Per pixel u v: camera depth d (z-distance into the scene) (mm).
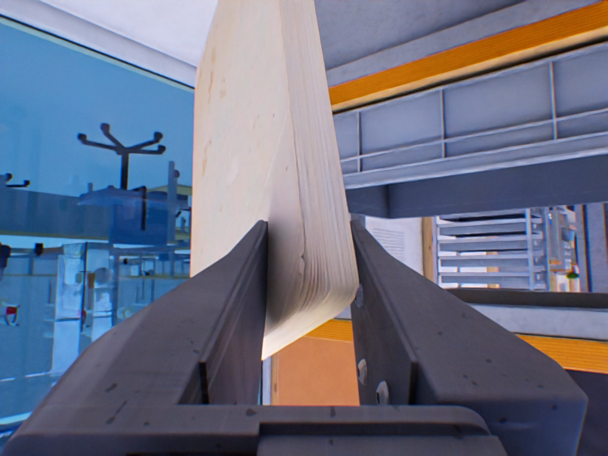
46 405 58
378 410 57
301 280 108
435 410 57
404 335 74
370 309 98
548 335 447
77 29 1765
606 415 540
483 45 513
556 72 485
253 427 54
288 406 57
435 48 551
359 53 638
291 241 118
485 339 72
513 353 68
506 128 506
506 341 71
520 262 2889
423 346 70
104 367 65
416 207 988
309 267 108
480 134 524
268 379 2434
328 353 794
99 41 1831
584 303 772
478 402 59
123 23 1820
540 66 495
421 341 71
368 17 634
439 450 52
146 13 1750
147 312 80
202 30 1874
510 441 61
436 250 3216
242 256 105
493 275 2973
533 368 65
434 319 78
